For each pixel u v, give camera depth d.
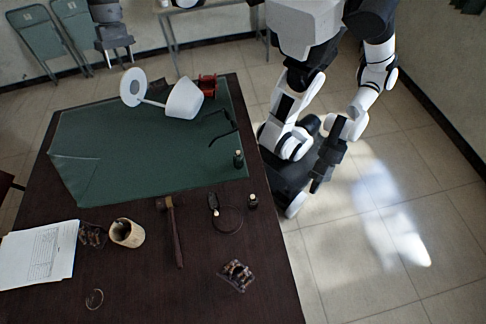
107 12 0.559
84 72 2.516
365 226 1.435
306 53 0.742
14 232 0.790
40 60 2.396
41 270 0.707
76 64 2.545
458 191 1.497
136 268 0.713
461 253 1.279
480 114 1.467
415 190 1.534
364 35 0.585
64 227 0.788
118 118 1.095
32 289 0.689
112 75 2.558
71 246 0.753
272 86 2.221
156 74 2.481
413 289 1.207
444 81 1.696
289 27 0.683
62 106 2.340
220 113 1.054
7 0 1.851
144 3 2.164
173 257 0.727
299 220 1.499
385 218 1.450
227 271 0.693
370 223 1.442
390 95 2.058
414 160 1.665
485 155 1.482
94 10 0.550
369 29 0.554
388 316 1.151
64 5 1.983
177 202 0.790
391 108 1.969
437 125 1.830
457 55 1.542
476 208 1.419
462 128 1.623
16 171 1.903
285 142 1.089
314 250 1.386
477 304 1.126
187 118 0.970
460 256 1.271
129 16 2.238
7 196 1.763
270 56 2.498
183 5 0.677
